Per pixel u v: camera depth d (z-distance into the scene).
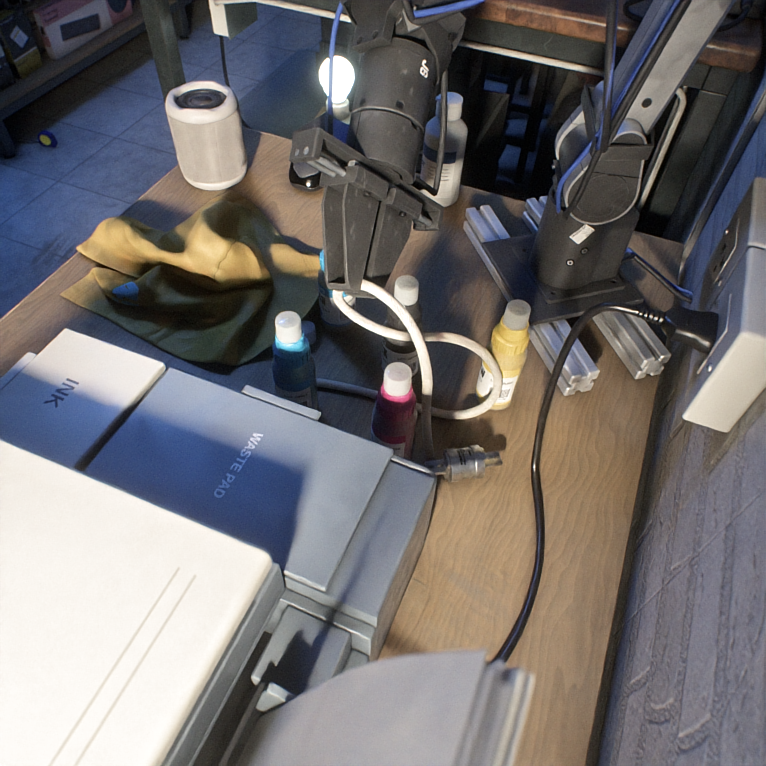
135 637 0.301
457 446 0.571
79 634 0.301
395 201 0.474
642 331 0.628
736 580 0.317
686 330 0.398
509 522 0.526
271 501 0.387
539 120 2.161
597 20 0.736
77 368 0.446
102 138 2.238
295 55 1.395
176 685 0.288
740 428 0.388
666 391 0.636
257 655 0.438
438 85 1.159
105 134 2.255
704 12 0.447
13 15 2.043
